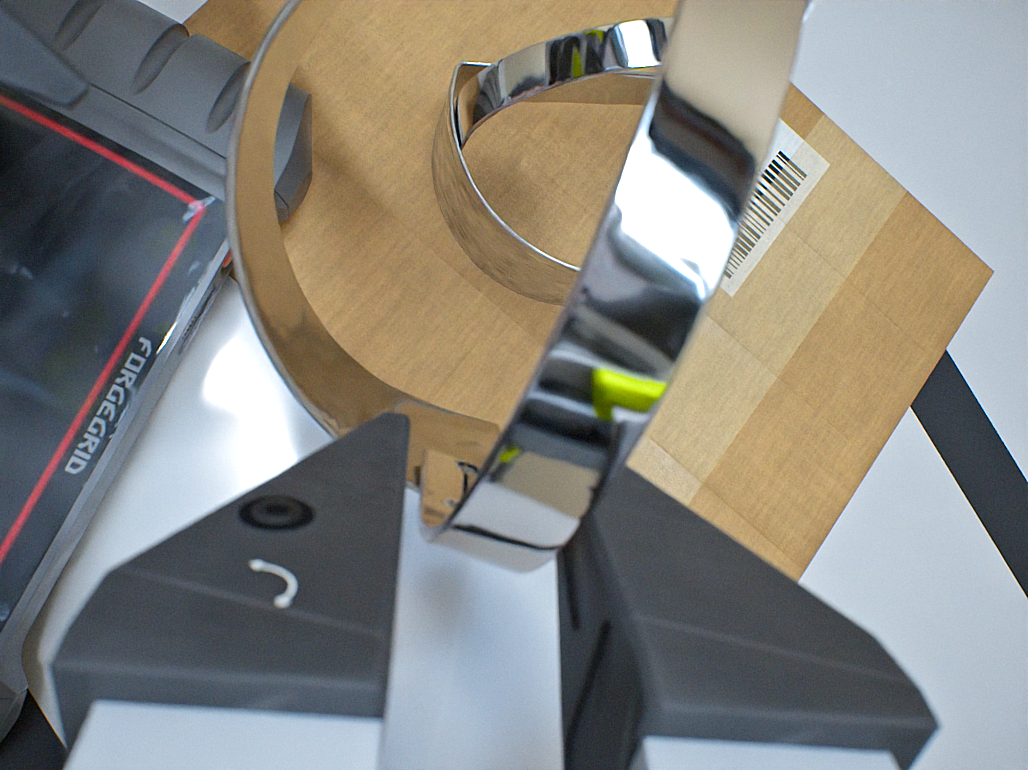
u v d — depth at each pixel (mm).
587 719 92
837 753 73
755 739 72
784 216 336
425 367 292
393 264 295
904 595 327
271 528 86
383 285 293
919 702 74
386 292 293
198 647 67
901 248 347
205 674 65
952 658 328
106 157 243
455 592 287
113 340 237
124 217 242
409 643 281
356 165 297
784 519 316
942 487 339
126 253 240
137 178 244
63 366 233
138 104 245
